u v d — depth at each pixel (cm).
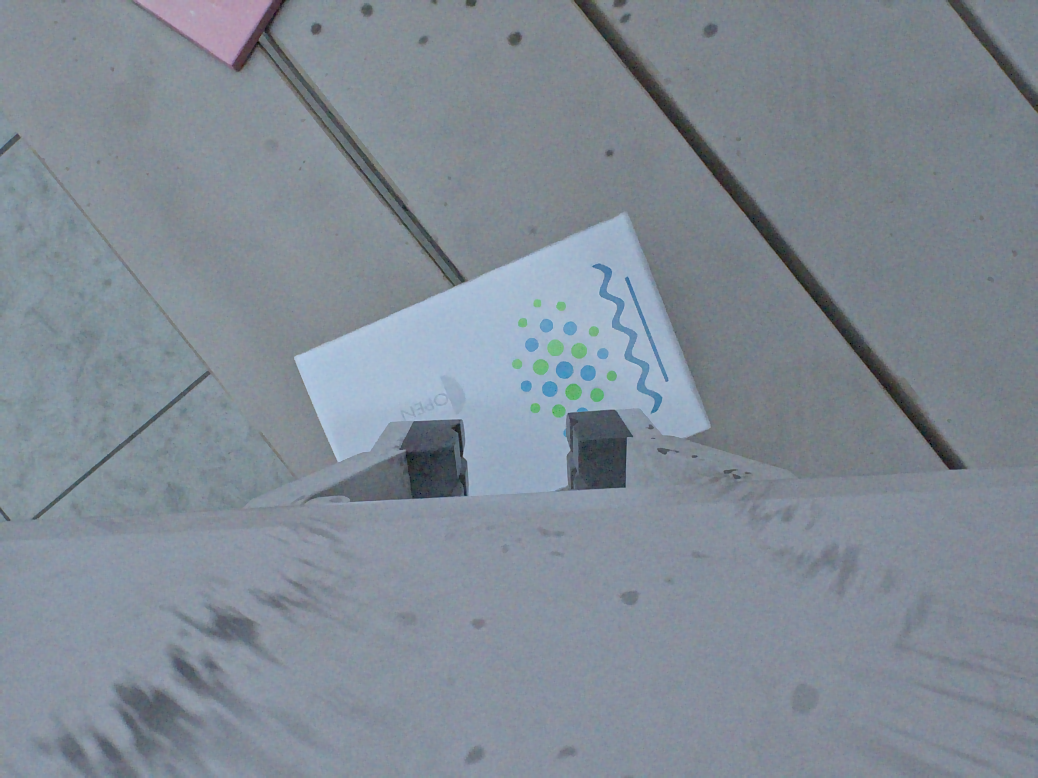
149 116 16.3
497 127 15.8
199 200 16.3
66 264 94.0
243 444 93.6
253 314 16.4
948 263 15.4
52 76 16.4
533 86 15.7
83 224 93.6
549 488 13.0
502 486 13.0
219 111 16.2
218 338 16.4
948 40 15.1
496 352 12.8
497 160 15.8
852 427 15.7
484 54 15.7
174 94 16.2
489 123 15.8
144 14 16.2
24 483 95.8
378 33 15.9
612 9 15.5
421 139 15.9
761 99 15.4
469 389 12.9
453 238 16.0
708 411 15.8
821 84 15.3
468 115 15.8
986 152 15.2
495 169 15.9
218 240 16.3
